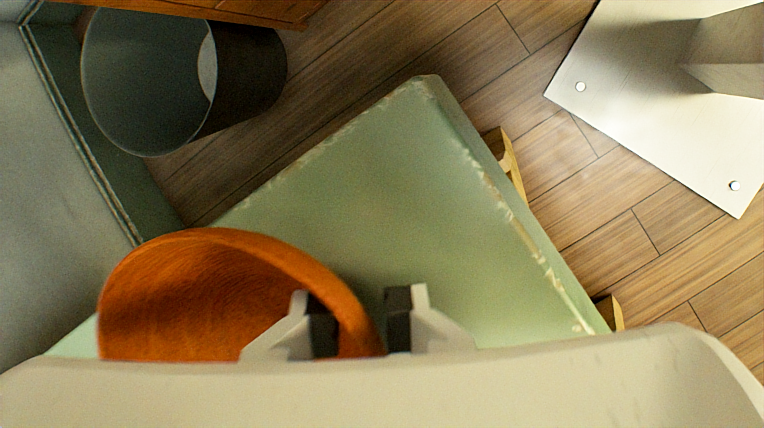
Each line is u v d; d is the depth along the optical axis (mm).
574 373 121
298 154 1015
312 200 203
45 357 110
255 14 766
